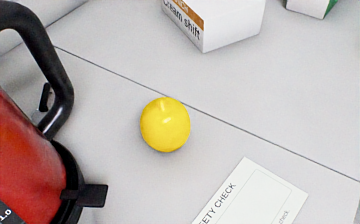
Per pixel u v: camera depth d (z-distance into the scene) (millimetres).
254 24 531
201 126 420
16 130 256
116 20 604
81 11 631
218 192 353
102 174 378
